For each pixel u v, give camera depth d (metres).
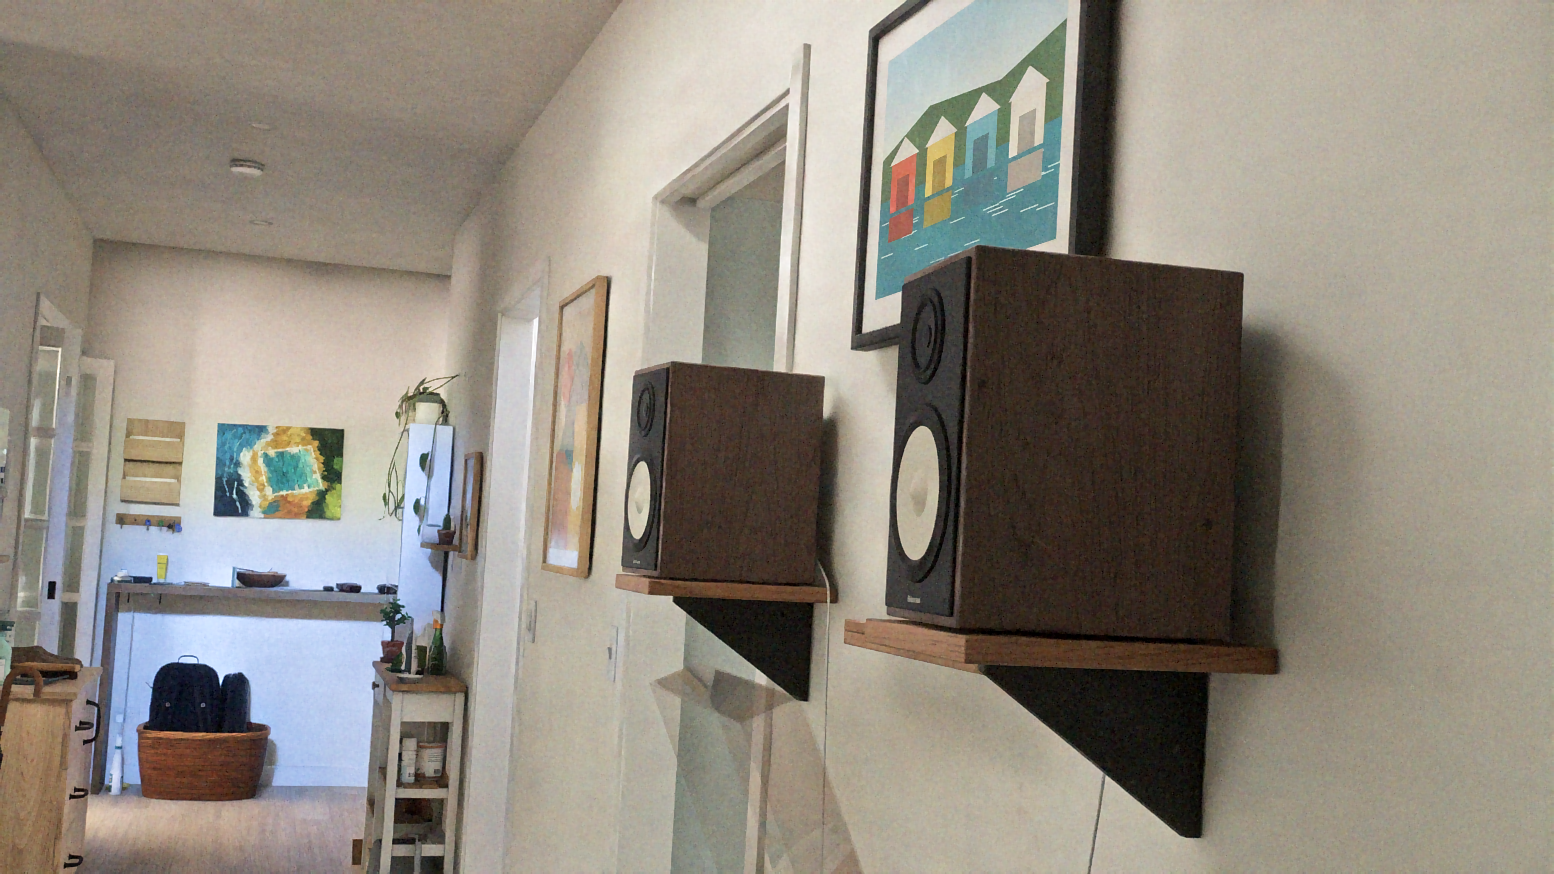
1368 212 1.164
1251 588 1.267
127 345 7.932
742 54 2.818
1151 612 1.208
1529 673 0.986
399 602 6.467
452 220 6.872
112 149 5.869
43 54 4.661
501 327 5.520
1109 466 1.205
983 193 1.742
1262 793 1.234
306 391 8.179
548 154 4.813
